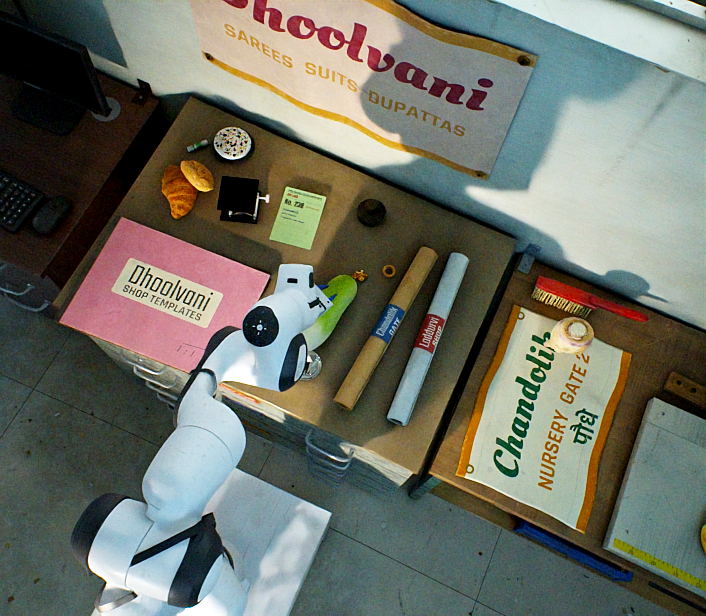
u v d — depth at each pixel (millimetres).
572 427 1821
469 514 2496
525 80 1402
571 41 1282
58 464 2466
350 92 1665
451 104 1545
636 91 1320
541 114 1473
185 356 1718
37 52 1802
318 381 1737
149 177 1886
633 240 1720
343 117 1772
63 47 1739
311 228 1869
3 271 2158
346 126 1812
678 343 1916
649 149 1434
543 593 2431
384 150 1832
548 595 2430
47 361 2577
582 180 1602
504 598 2418
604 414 1837
